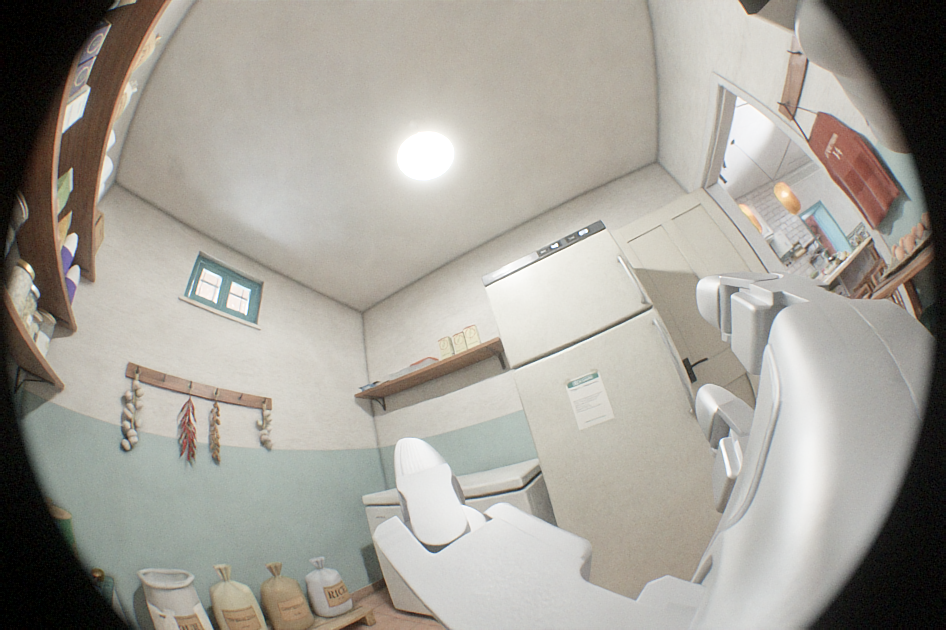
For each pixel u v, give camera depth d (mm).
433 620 868
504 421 1783
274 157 1177
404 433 2097
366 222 1838
